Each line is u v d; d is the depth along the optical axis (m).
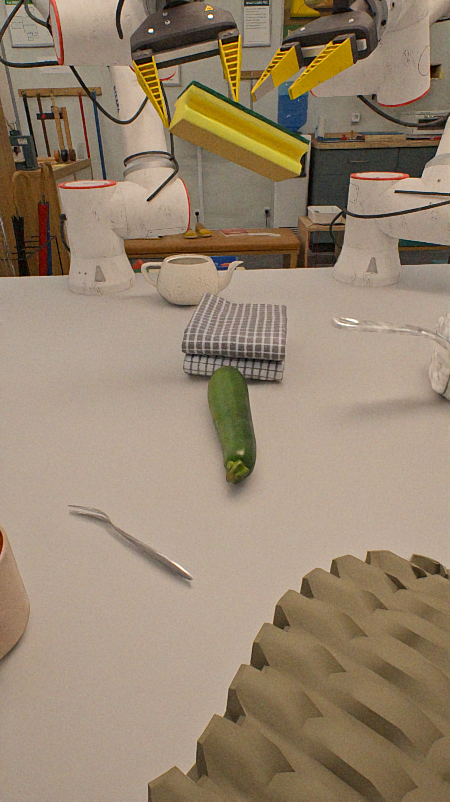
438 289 1.020
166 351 0.784
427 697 0.169
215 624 0.363
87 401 0.652
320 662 0.179
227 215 4.909
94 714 0.310
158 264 0.968
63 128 4.495
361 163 4.157
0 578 0.319
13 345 0.820
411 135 4.202
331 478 0.504
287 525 0.448
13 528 0.453
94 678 0.330
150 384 0.689
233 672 0.332
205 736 0.156
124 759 0.288
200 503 0.476
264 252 3.132
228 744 0.154
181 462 0.533
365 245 1.023
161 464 0.531
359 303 0.958
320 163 4.152
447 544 0.424
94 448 0.560
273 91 4.373
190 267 0.920
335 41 0.574
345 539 0.432
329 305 0.952
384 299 0.974
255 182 4.756
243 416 0.540
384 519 0.452
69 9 0.659
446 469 0.512
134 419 0.611
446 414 0.604
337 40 0.572
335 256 3.424
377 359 0.741
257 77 4.303
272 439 0.567
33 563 0.417
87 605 0.380
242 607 0.375
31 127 4.436
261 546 0.427
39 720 0.308
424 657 0.187
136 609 0.376
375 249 1.022
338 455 0.538
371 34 0.568
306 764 0.150
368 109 4.457
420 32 0.679
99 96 4.371
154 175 1.006
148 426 0.597
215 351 0.664
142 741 0.296
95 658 0.343
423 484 0.493
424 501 0.472
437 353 0.623
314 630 0.193
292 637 0.186
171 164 1.030
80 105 4.358
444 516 0.454
